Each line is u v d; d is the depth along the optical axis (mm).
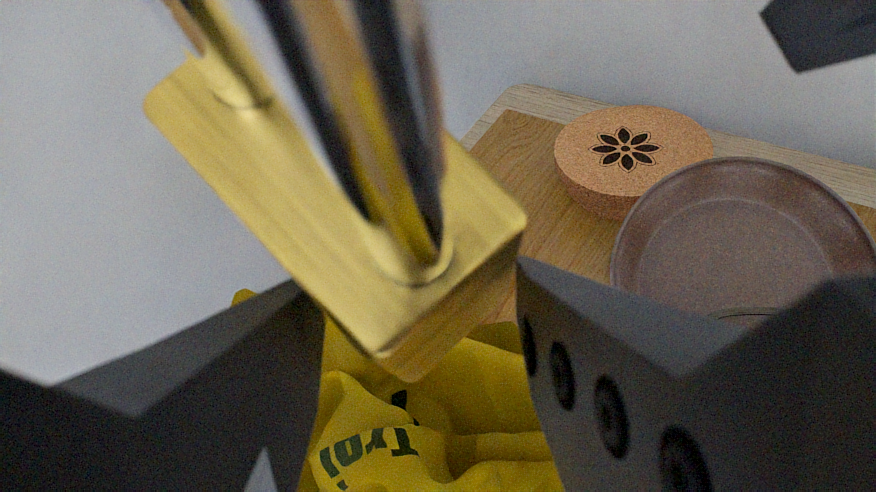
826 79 528
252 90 86
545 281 95
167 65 459
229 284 576
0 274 410
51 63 395
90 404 53
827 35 79
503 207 86
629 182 504
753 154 555
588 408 80
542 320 94
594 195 506
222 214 544
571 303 84
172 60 461
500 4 636
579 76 641
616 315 78
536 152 581
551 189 550
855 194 516
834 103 537
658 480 64
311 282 85
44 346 450
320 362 110
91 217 448
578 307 82
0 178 392
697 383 55
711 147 535
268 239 87
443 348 122
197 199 517
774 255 438
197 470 69
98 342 484
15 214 405
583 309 81
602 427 75
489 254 85
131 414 59
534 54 651
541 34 633
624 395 69
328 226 87
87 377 70
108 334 489
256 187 88
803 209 437
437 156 51
